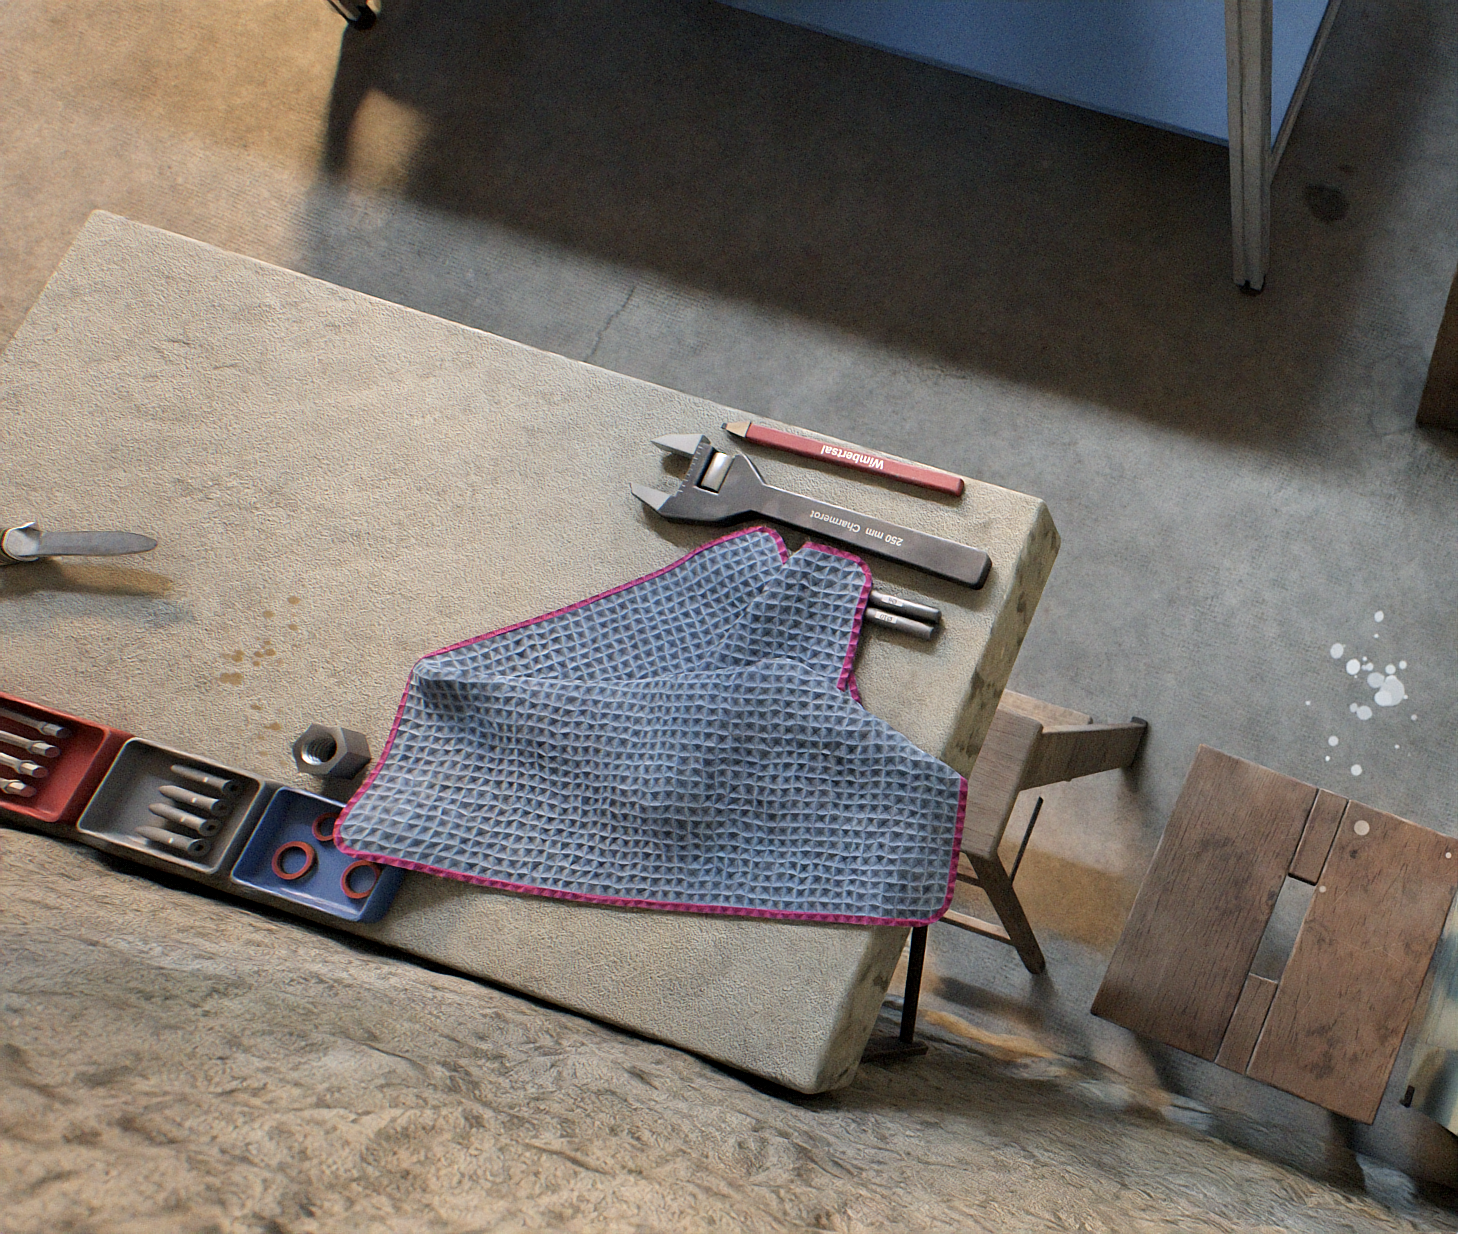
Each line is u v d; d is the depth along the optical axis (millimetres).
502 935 591
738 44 1679
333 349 668
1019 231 1601
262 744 616
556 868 595
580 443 652
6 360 669
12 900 492
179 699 622
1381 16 1666
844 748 591
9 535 624
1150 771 1426
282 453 654
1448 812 1407
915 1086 732
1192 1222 608
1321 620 1465
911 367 1558
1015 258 1592
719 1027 578
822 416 1545
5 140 1660
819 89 1660
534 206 1625
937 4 1402
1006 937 1252
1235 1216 692
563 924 591
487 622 629
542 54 1680
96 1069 339
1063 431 1532
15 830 602
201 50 1688
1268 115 1279
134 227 687
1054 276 1584
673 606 626
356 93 1670
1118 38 1386
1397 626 1461
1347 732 1432
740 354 1568
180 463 653
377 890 582
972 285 1584
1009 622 642
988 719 660
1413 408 1528
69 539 629
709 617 623
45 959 433
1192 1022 907
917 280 1588
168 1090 337
